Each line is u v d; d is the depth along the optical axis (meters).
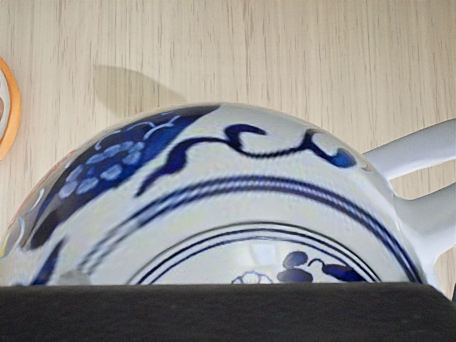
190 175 0.111
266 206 0.110
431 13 0.357
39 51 0.340
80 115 0.335
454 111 0.348
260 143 0.117
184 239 0.109
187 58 0.344
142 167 0.113
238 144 0.116
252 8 0.351
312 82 0.346
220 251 0.107
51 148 0.331
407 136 0.165
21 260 0.115
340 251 0.112
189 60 0.344
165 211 0.108
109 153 0.119
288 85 0.345
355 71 0.349
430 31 0.355
